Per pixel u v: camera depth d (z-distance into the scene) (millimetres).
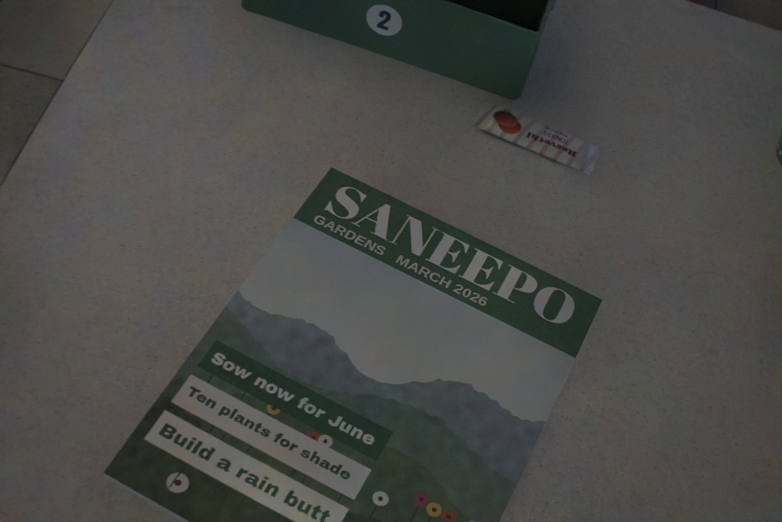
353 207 765
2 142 1701
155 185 749
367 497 636
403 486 645
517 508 657
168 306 693
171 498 611
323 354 689
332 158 795
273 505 622
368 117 827
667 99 911
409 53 861
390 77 858
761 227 842
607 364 734
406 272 740
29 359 650
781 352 771
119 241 715
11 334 657
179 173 759
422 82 862
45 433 624
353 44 869
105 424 635
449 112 848
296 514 621
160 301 694
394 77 859
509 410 691
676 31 971
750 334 775
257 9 868
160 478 617
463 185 805
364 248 745
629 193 834
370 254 743
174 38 839
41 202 721
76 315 675
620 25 959
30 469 608
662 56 945
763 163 888
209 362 669
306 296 712
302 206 757
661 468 693
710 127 901
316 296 714
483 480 658
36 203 720
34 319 667
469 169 816
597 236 801
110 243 713
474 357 710
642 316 765
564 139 842
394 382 687
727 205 849
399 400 680
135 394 651
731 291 796
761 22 2306
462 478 656
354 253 741
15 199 718
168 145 773
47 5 1908
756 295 798
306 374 678
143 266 707
